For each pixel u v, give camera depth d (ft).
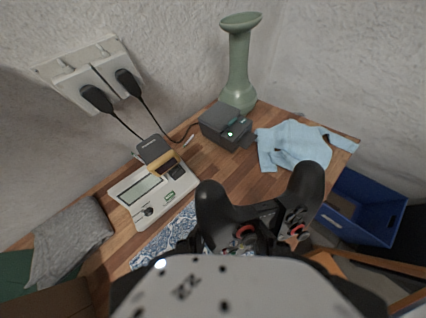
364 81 2.013
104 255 1.111
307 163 0.460
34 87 0.910
